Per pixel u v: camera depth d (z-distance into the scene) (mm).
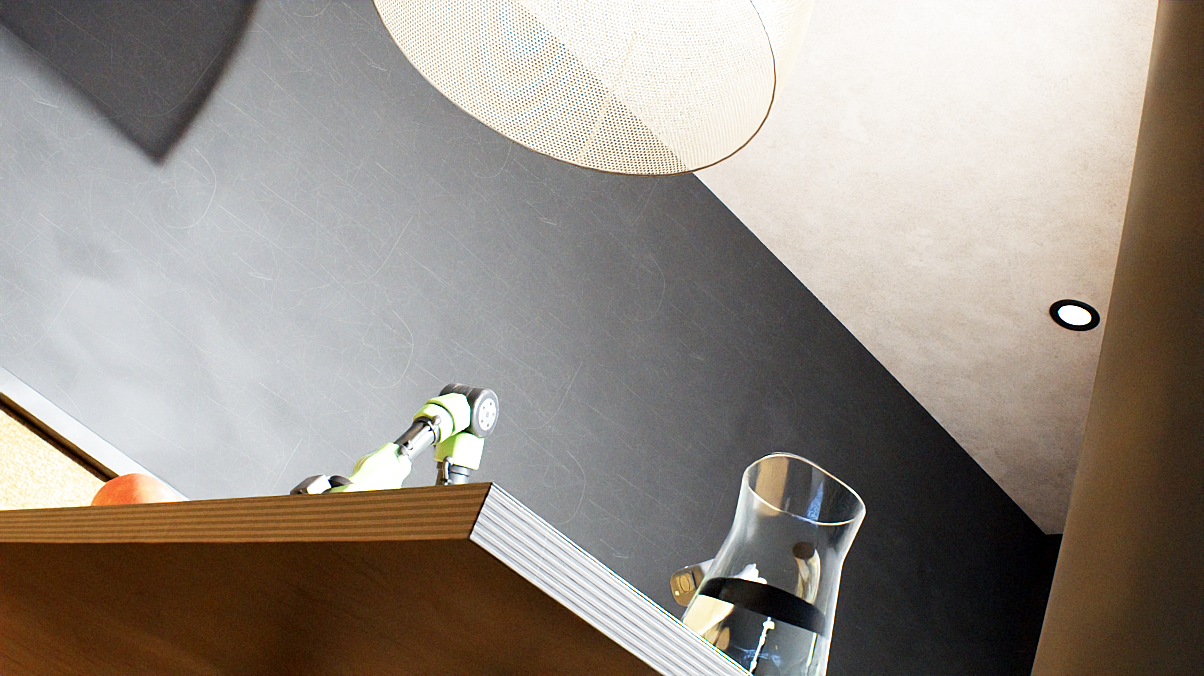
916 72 3159
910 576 4168
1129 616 172
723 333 3762
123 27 2750
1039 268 3562
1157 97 224
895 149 3397
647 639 754
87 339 2635
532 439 3310
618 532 3448
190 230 2805
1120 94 2976
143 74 2770
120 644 1269
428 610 808
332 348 2991
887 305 3934
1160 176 211
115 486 1153
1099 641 175
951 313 3857
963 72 3104
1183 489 176
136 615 1130
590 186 3517
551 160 3445
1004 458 4373
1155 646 167
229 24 2911
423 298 3158
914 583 4178
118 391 2665
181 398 2751
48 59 2637
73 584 1129
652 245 3631
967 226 3533
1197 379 184
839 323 4078
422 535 713
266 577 878
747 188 3731
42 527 1065
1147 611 171
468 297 3238
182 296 2778
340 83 3077
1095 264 3467
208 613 1022
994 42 2996
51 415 2423
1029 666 4422
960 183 3411
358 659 965
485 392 1981
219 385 2809
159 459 2705
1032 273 3588
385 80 3155
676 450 3604
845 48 3180
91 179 2675
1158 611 170
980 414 4217
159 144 2779
